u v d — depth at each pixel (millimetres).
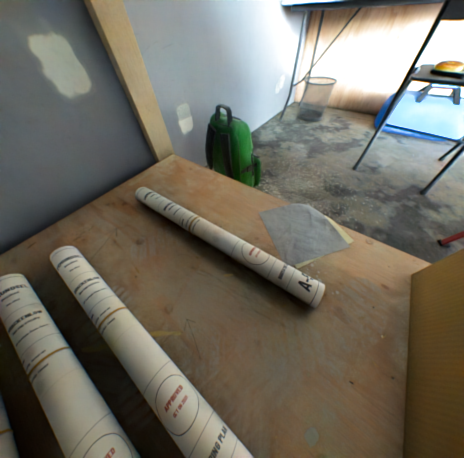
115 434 240
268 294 387
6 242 534
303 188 972
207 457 215
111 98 597
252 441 254
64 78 491
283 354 318
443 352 255
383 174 1028
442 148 1191
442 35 1150
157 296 393
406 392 279
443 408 222
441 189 926
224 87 1003
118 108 626
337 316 355
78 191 632
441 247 704
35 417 278
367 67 1438
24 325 319
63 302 392
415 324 325
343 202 890
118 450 228
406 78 835
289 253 449
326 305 369
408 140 1279
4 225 515
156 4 591
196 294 393
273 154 1220
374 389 285
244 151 688
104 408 262
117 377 306
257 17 986
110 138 644
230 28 870
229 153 685
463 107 1076
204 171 708
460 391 214
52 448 257
